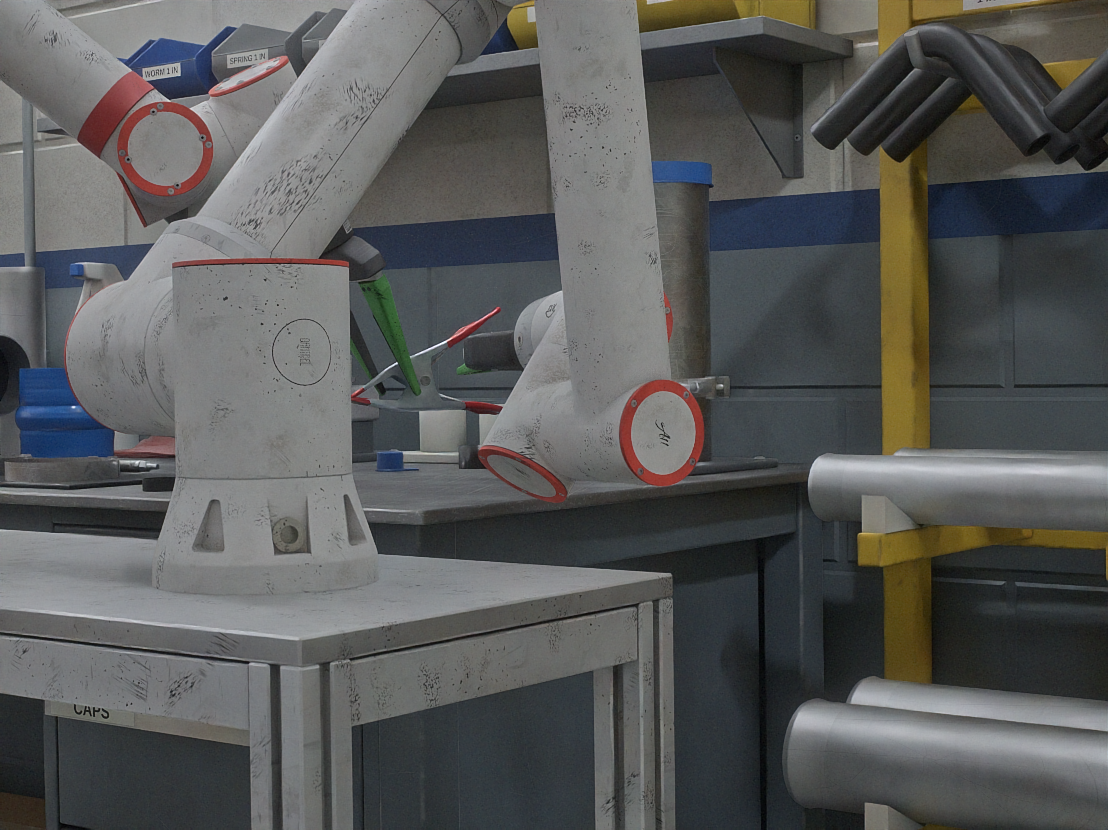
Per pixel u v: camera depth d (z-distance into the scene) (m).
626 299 1.393
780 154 2.165
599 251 1.390
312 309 1.213
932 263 2.090
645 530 1.844
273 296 1.200
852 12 2.141
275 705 1.012
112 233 2.915
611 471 1.410
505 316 2.454
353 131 1.405
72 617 1.105
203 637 1.037
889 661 2.068
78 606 1.139
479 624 1.112
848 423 2.158
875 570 2.147
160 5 2.836
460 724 1.693
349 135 1.403
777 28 2.005
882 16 2.053
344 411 1.241
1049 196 2.007
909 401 2.046
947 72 1.841
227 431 1.202
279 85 1.703
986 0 1.982
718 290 2.258
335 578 1.207
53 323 3.006
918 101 1.915
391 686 1.053
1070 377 1.998
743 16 2.030
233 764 1.716
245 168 1.388
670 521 1.879
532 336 1.585
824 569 2.186
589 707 1.851
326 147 1.393
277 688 1.014
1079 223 1.988
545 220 2.411
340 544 1.214
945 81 1.968
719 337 2.259
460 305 2.500
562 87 1.387
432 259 2.526
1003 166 2.037
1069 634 2.006
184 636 1.047
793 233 2.194
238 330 1.199
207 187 1.713
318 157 1.390
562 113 1.390
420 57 1.439
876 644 2.144
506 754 1.746
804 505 2.084
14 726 3.093
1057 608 2.014
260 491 1.199
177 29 2.815
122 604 1.146
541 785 1.789
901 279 2.048
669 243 2.015
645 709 1.251
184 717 1.051
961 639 2.081
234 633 1.023
